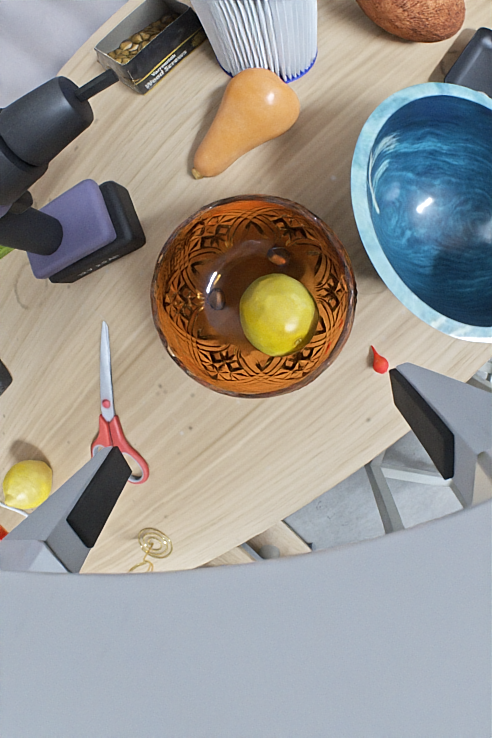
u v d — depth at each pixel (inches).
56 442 17.32
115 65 10.02
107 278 14.20
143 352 14.52
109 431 15.71
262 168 11.31
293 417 13.26
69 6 9.40
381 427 12.26
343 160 10.36
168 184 12.46
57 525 2.56
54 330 15.65
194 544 16.28
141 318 14.17
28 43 10.02
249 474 14.42
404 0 5.06
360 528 49.91
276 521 14.60
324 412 12.84
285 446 13.64
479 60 6.72
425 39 6.51
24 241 9.48
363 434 12.55
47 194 14.09
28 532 2.57
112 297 14.34
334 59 9.17
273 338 9.14
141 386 14.94
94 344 15.15
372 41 8.35
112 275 14.10
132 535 17.38
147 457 15.76
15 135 5.01
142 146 12.34
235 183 11.74
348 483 48.86
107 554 18.43
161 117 11.79
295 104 8.81
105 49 10.29
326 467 13.32
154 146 12.20
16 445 18.43
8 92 11.72
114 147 12.66
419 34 6.32
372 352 11.76
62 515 2.66
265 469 14.15
